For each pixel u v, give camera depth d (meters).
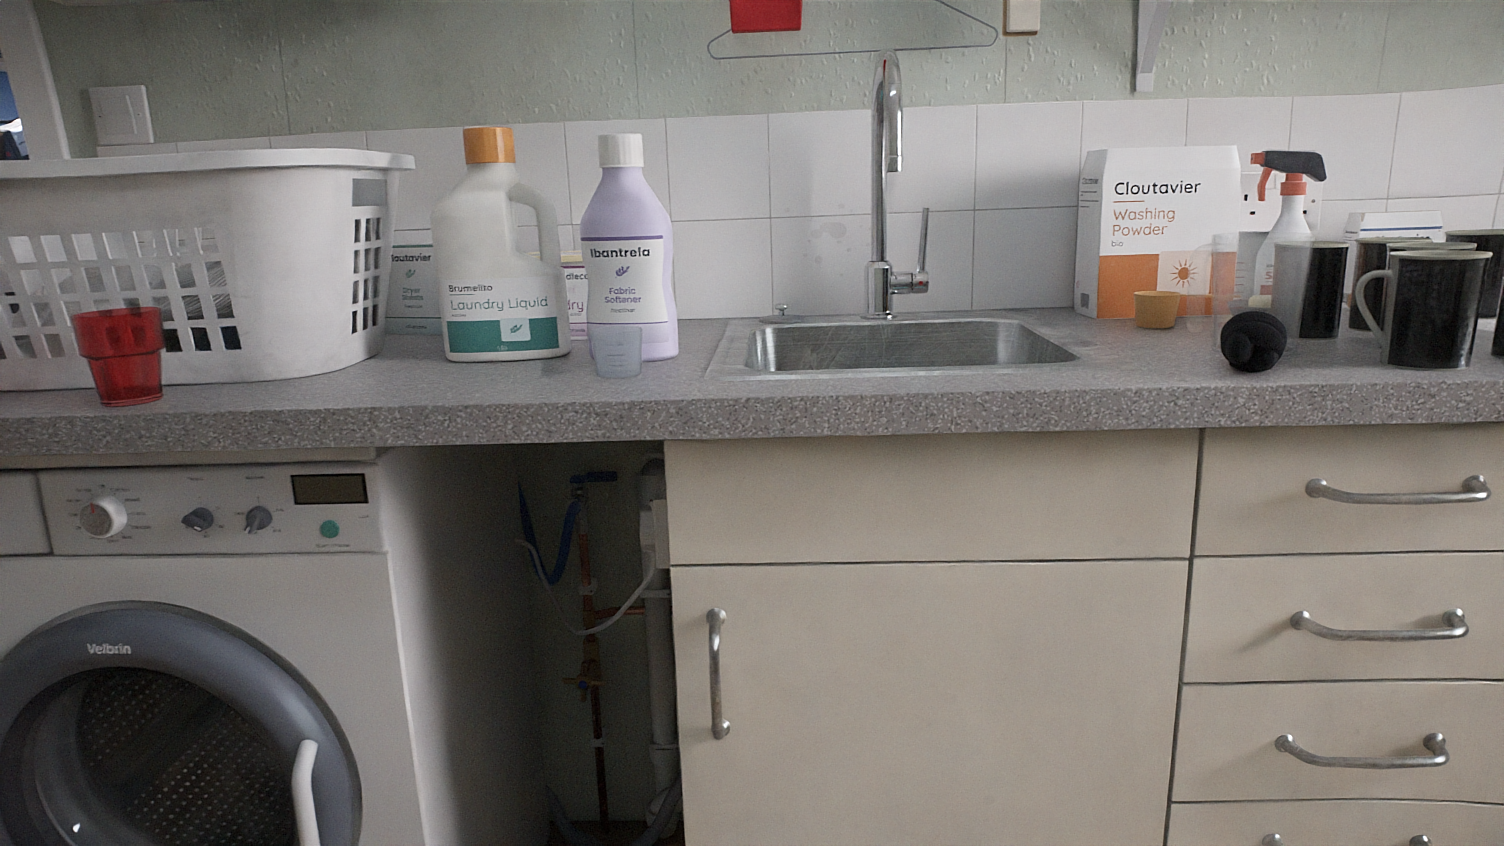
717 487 0.991
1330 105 1.402
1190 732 1.033
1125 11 1.390
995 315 1.417
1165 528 0.978
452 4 1.433
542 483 1.613
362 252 1.180
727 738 1.061
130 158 0.989
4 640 1.107
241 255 1.046
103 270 1.052
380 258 1.243
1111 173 1.303
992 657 1.022
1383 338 0.968
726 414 0.930
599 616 1.635
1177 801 1.060
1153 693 1.023
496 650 1.427
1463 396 0.891
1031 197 1.456
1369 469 0.953
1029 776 1.055
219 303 1.070
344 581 1.067
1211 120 1.416
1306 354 1.041
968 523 0.987
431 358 1.229
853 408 0.922
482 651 1.363
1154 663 1.015
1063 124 1.428
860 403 0.921
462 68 1.455
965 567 0.999
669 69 1.442
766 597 1.018
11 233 1.037
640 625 1.669
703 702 1.052
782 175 1.465
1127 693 1.025
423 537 1.155
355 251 1.232
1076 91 1.421
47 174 0.994
